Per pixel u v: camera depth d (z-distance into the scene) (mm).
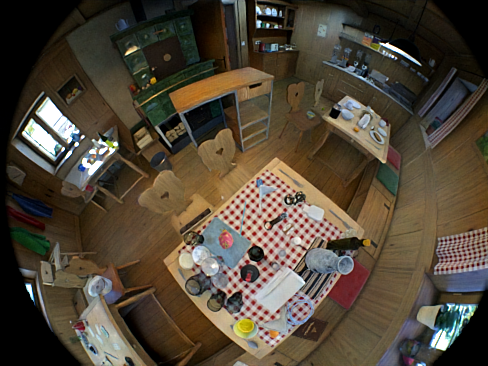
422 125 1045
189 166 1772
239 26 1581
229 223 691
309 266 465
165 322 823
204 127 2002
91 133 1056
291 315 460
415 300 253
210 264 531
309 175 1697
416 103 1297
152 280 1053
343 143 1999
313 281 538
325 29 1683
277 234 664
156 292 991
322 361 352
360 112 1258
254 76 1107
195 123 1826
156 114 1265
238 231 672
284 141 1974
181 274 542
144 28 518
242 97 1131
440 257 251
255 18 1443
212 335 818
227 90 982
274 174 829
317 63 2546
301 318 448
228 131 906
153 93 1058
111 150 1005
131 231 1304
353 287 682
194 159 1828
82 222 1247
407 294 326
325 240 639
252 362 453
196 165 1777
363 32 1225
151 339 657
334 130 1235
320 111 1675
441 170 511
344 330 487
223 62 1439
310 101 2611
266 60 2257
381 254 788
